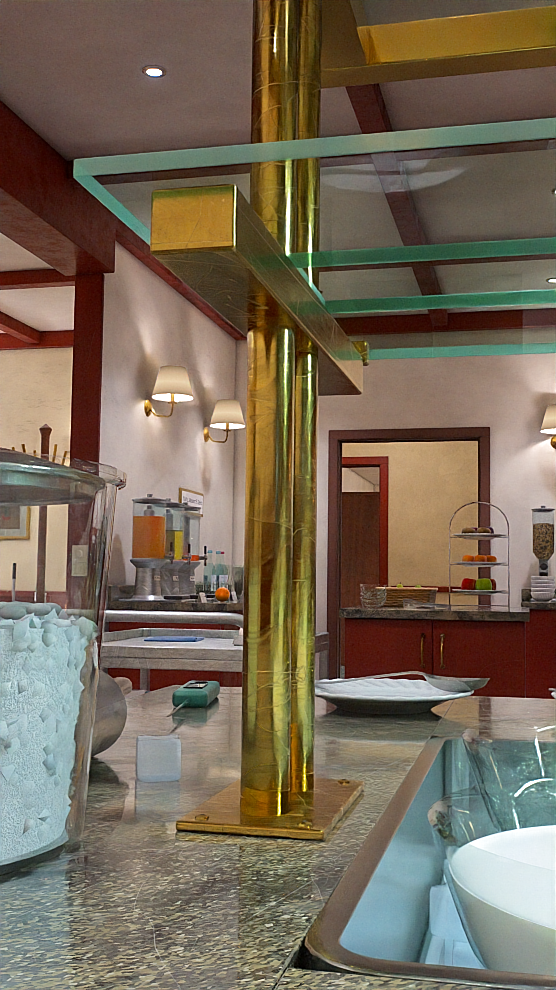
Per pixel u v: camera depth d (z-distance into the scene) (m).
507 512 7.152
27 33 3.612
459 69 0.759
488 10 3.429
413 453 8.962
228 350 7.506
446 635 4.394
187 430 6.587
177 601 5.223
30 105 4.164
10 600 7.945
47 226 4.558
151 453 5.953
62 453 7.950
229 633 3.066
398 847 0.511
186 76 3.907
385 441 7.444
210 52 3.726
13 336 8.051
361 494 12.563
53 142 4.516
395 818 0.528
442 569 8.822
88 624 0.475
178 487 6.410
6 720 0.427
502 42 0.734
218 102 4.117
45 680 0.445
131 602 5.235
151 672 5.201
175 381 5.779
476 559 4.828
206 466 6.972
